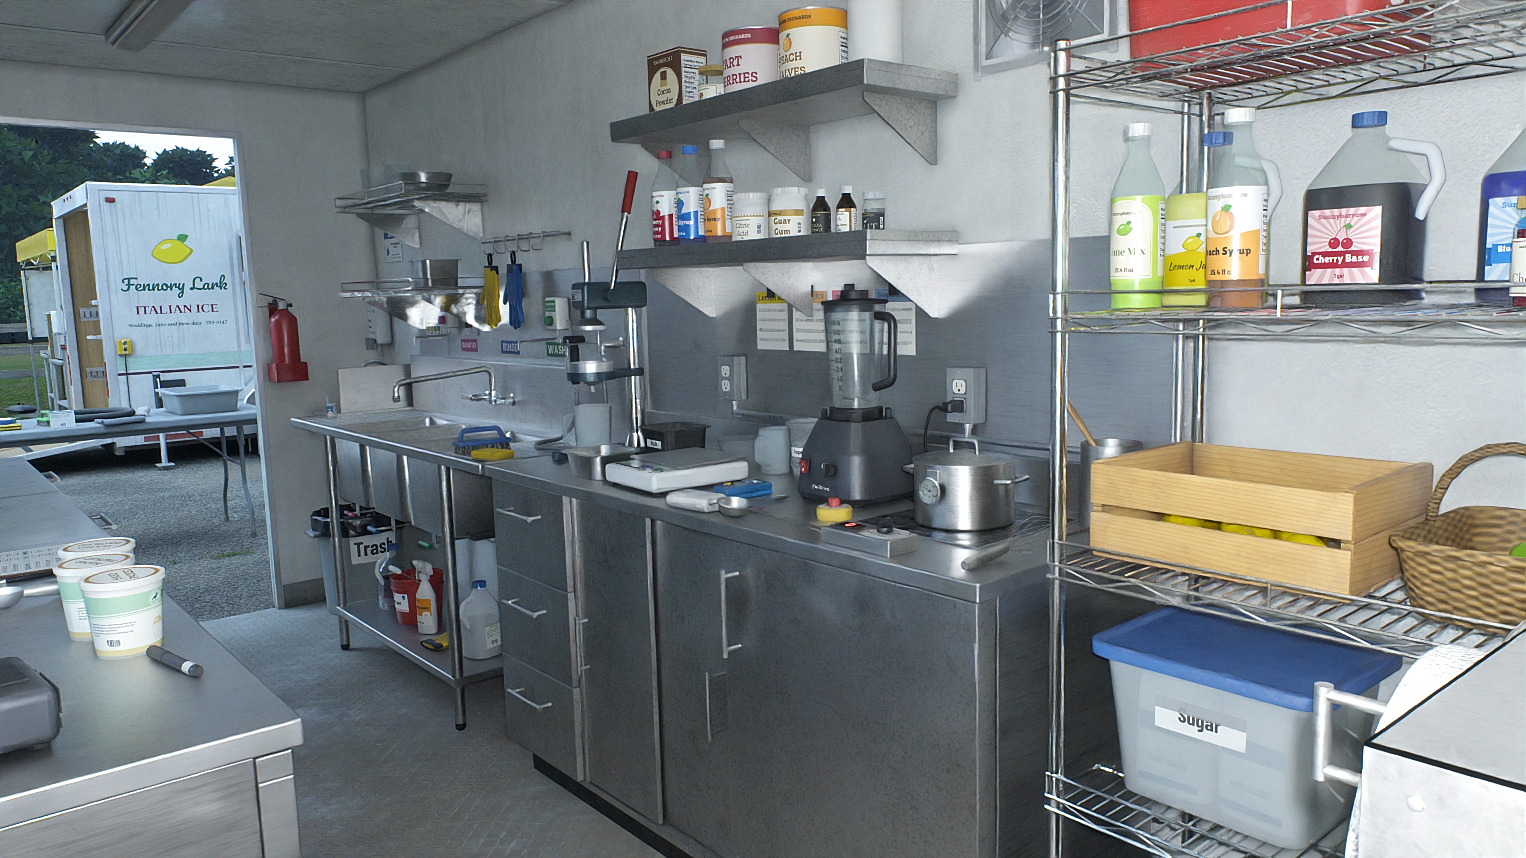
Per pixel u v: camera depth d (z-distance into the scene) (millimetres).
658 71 2763
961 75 2253
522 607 2875
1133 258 1570
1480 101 1548
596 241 3426
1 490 2957
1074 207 2078
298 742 1188
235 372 9310
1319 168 1726
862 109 2391
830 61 2316
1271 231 1795
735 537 2099
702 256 2546
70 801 1051
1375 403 1698
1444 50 1439
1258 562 1470
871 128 2464
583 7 3341
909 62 2357
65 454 10017
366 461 3853
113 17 3428
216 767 1135
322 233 4743
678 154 2863
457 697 3345
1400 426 1674
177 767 1110
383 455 3669
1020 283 2190
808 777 2024
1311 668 1542
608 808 2772
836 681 1934
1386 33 1371
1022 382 2212
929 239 2245
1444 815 423
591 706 2690
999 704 1716
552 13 3487
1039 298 2159
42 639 1496
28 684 1122
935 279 2354
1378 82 1647
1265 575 1465
